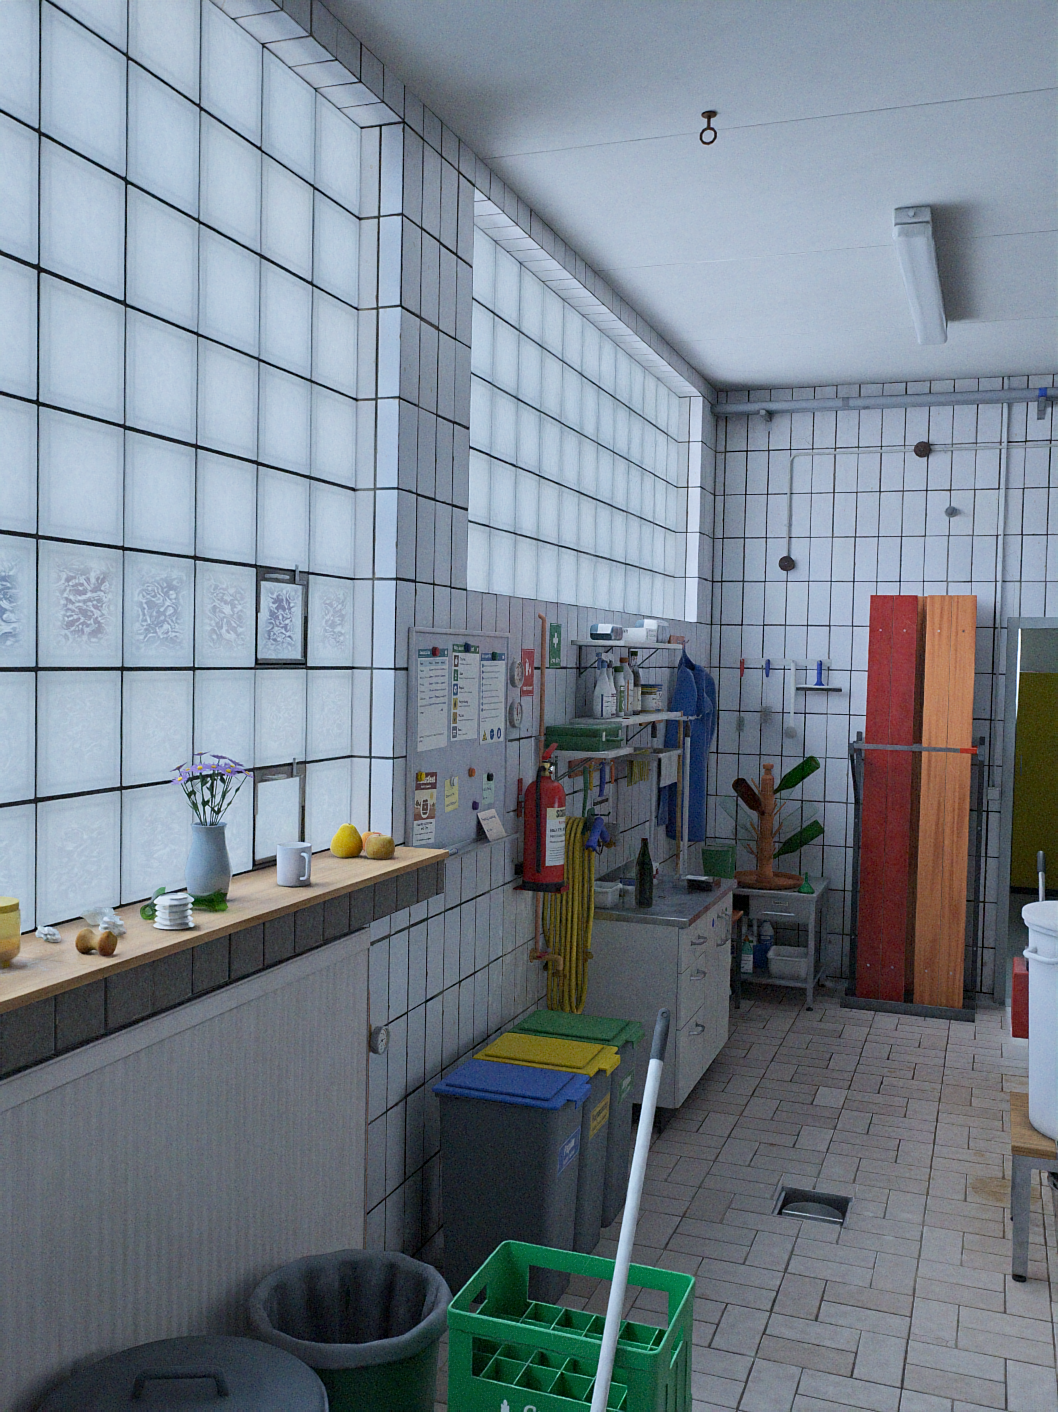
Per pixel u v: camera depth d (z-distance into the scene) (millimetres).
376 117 3439
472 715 4022
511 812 4417
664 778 5520
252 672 3081
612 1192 4091
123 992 2225
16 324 2312
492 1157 3542
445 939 3915
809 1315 3570
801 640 7210
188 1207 2476
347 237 3449
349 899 3006
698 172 4039
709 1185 4437
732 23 3088
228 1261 2614
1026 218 4391
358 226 3505
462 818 3977
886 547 7033
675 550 7045
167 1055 2395
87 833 2540
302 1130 2883
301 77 3209
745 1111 5172
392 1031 3585
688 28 3118
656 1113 5128
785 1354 3366
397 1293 2725
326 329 3362
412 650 3589
